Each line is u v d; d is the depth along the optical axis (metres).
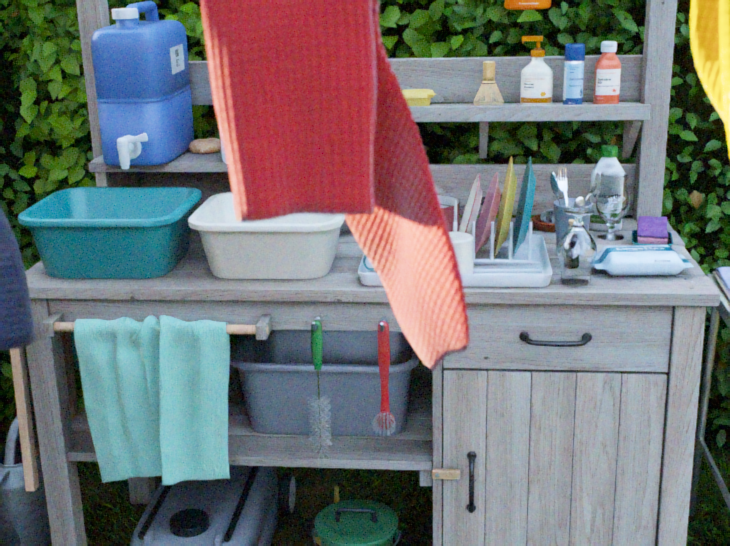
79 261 2.179
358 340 2.600
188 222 2.149
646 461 2.170
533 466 2.201
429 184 0.524
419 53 2.742
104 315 2.192
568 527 2.239
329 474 3.066
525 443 2.186
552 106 2.364
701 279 2.094
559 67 2.487
